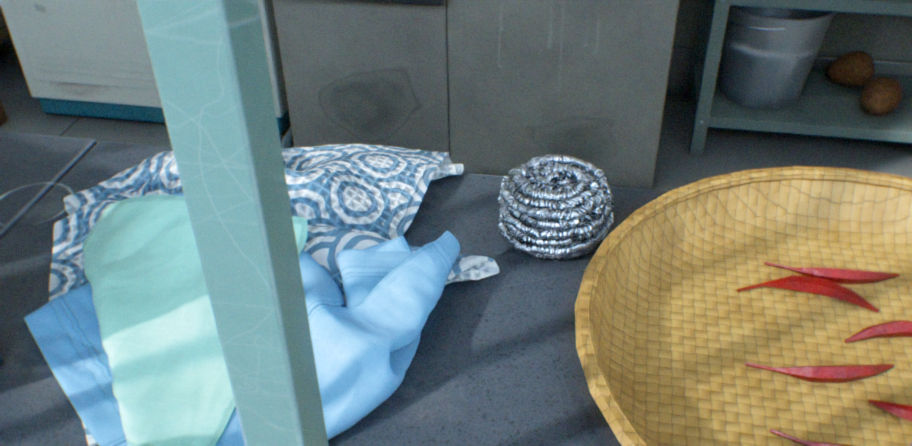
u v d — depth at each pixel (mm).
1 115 2586
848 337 525
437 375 511
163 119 2553
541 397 496
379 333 496
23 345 534
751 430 469
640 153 2223
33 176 687
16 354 528
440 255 549
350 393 473
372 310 524
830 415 477
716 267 580
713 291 560
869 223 603
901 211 597
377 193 633
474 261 571
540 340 533
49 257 604
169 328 518
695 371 504
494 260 596
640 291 554
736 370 504
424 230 624
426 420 483
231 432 470
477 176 680
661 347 520
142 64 2435
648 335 528
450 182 674
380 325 511
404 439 473
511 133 2256
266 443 161
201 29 111
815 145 2453
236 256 134
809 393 490
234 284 137
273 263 135
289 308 144
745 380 498
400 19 2121
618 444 469
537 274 584
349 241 582
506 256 600
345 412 469
